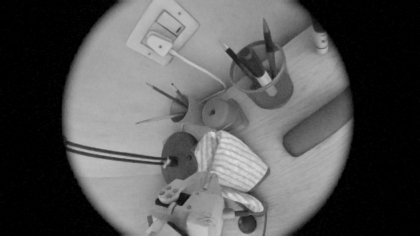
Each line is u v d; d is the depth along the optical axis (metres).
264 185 0.218
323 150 0.174
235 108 0.242
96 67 0.215
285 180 0.199
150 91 0.312
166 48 0.204
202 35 0.236
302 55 0.221
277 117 0.231
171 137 0.383
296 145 0.155
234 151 0.206
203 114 0.242
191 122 0.287
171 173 0.350
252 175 0.208
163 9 0.175
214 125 0.222
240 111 0.249
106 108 0.308
